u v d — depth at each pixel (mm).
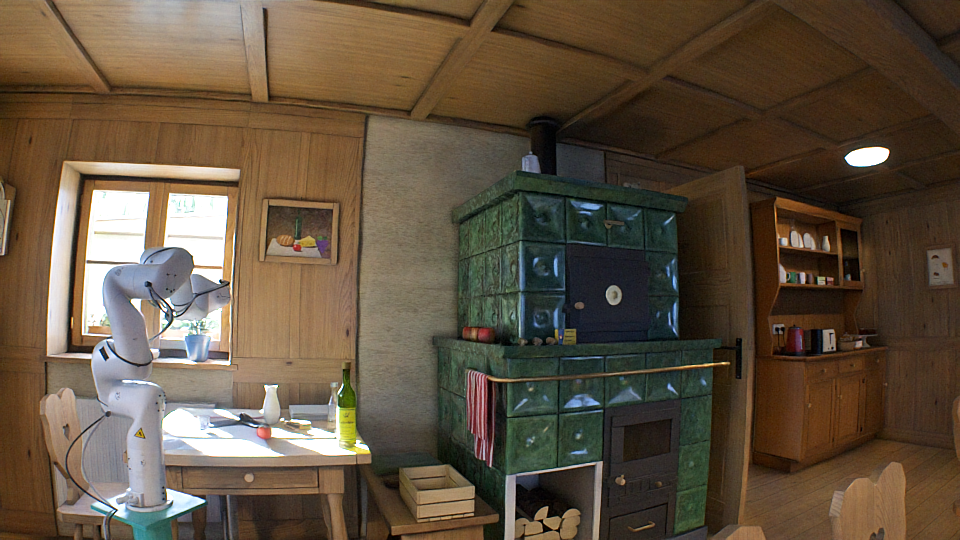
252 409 2082
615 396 1967
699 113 2531
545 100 2497
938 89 1564
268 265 2348
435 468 1964
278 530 2227
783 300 3734
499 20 1769
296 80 2227
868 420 3505
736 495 2188
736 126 2588
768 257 3499
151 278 980
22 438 1788
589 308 2064
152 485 986
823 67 1857
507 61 2095
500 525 1785
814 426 3155
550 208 2073
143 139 2145
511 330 2063
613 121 2735
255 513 2201
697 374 2148
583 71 2160
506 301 2106
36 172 1916
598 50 1963
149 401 1000
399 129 2673
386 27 1811
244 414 1796
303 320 2390
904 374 3493
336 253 2454
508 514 1745
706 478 2128
